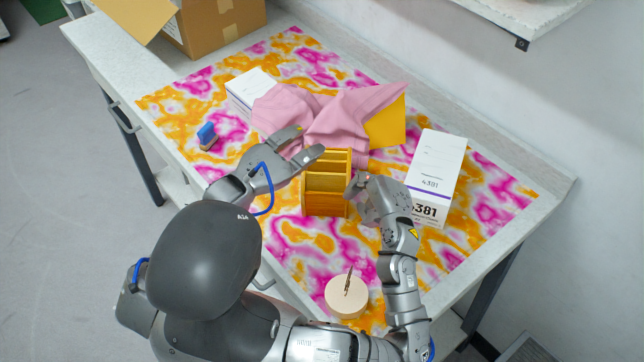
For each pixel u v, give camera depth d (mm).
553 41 930
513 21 710
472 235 1019
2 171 2354
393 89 1103
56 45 3003
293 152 1153
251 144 1193
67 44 3008
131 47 1454
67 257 2046
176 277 503
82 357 1778
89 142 2471
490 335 1660
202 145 1167
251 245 553
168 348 654
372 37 1342
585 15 858
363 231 1028
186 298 504
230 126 1234
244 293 689
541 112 1035
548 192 1090
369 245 1006
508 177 1118
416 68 1268
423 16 1156
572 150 1023
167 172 2112
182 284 502
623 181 967
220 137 1210
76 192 2266
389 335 811
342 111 1096
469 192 1091
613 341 1216
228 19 1407
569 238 1155
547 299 1331
